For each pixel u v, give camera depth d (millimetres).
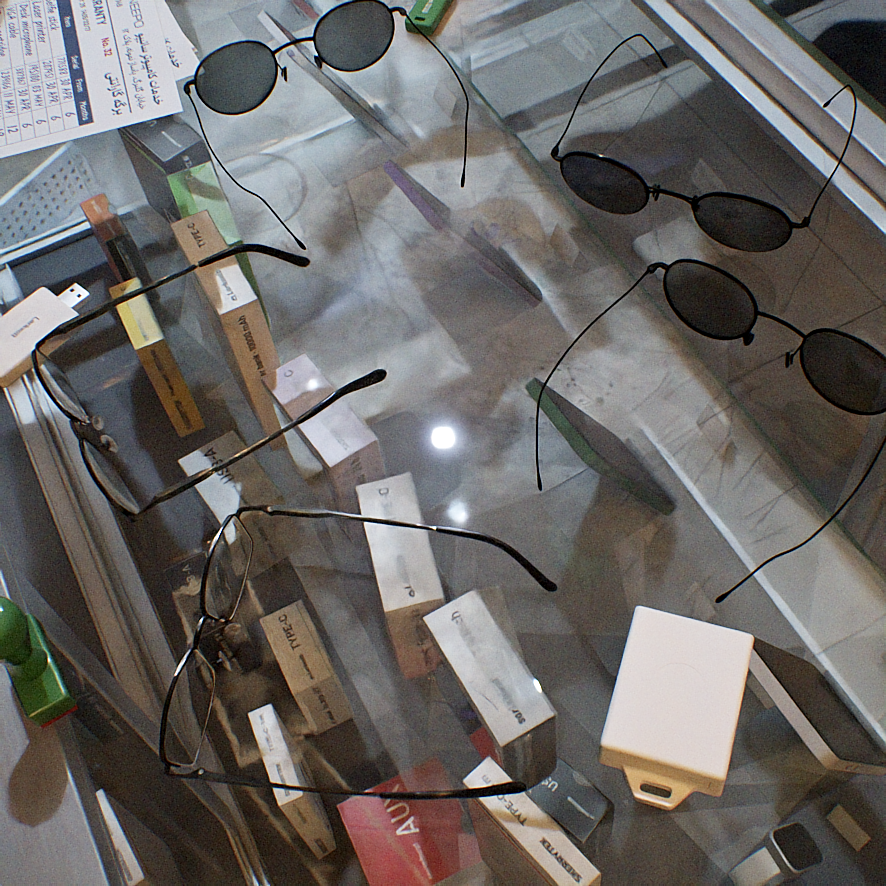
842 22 2106
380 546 689
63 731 496
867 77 2022
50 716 470
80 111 677
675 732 435
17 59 707
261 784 433
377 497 707
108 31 716
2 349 577
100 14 725
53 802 469
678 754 431
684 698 442
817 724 574
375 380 551
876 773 668
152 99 678
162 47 704
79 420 540
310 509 495
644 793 440
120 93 683
